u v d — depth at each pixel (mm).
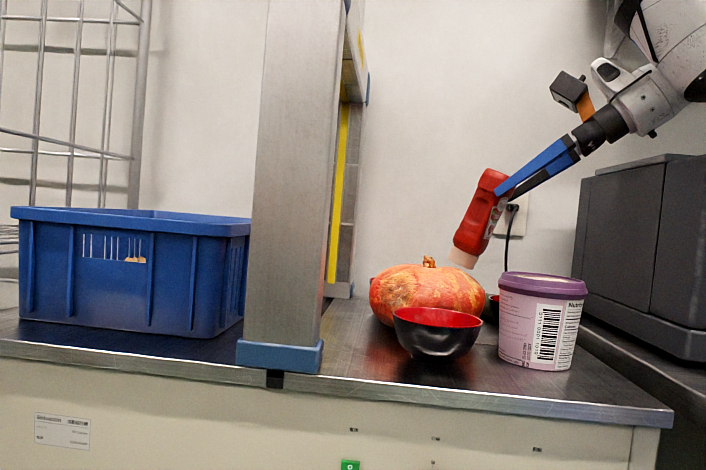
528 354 613
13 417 563
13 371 560
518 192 827
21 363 559
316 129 512
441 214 1071
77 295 626
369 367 566
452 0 1048
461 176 1064
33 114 1081
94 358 542
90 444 557
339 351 622
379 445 533
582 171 1045
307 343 523
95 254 808
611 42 1023
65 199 1085
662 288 658
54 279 626
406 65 1061
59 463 561
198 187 1106
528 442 522
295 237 519
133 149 1058
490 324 858
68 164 1080
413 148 1068
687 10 567
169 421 549
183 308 616
